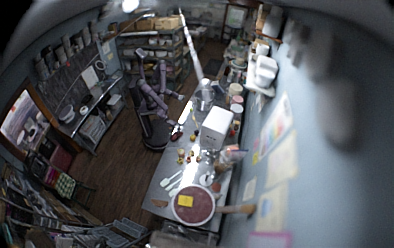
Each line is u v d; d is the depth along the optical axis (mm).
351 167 232
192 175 1417
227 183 1419
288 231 401
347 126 230
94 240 995
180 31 2247
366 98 195
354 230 153
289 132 647
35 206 514
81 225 1124
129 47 2226
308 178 409
